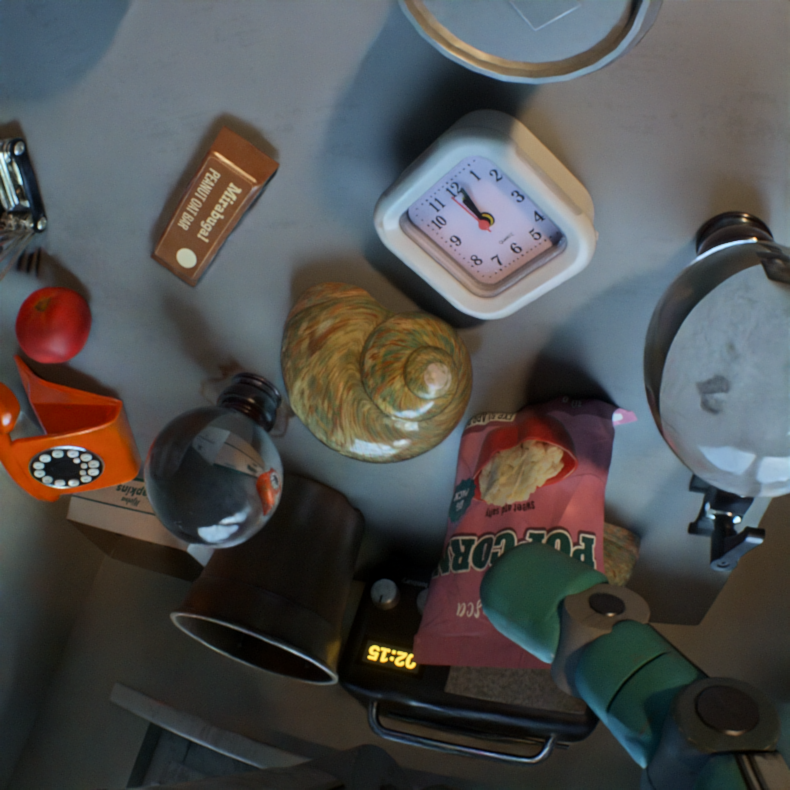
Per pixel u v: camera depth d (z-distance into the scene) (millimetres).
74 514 694
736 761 72
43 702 714
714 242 232
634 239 273
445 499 519
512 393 389
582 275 301
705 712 84
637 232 270
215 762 652
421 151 272
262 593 477
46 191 357
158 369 492
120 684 649
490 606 141
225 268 374
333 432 345
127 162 322
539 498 332
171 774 628
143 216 355
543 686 502
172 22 241
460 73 235
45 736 677
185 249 346
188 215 324
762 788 66
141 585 818
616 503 451
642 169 243
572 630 119
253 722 656
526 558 140
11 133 319
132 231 369
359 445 345
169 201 340
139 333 458
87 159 326
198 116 286
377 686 537
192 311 418
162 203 343
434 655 342
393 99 254
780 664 540
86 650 762
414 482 511
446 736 602
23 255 421
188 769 631
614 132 234
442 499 521
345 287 349
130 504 670
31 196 345
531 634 130
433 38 116
